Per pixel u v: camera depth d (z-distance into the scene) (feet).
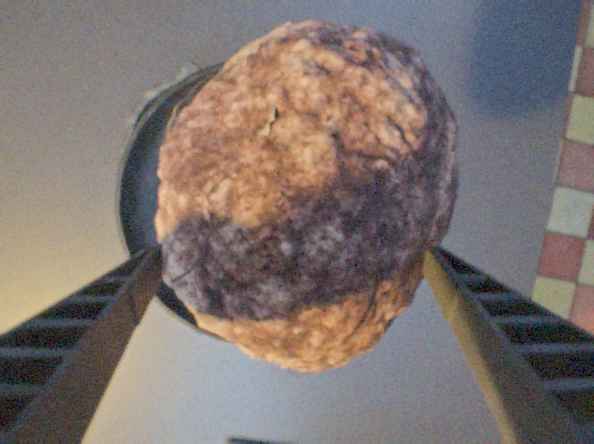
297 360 0.383
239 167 0.312
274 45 0.348
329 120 0.305
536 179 1.339
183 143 0.355
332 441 1.351
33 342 0.287
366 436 1.358
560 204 4.000
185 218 0.340
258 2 1.241
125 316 0.324
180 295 0.361
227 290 0.327
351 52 0.323
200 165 0.332
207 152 0.331
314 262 0.299
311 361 0.392
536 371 0.261
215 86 0.367
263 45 0.366
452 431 1.378
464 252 1.338
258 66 0.351
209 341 1.300
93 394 0.269
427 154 0.347
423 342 1.349
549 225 4.008
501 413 0.262
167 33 1.229
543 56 1.313
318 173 0.298
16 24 1.197
